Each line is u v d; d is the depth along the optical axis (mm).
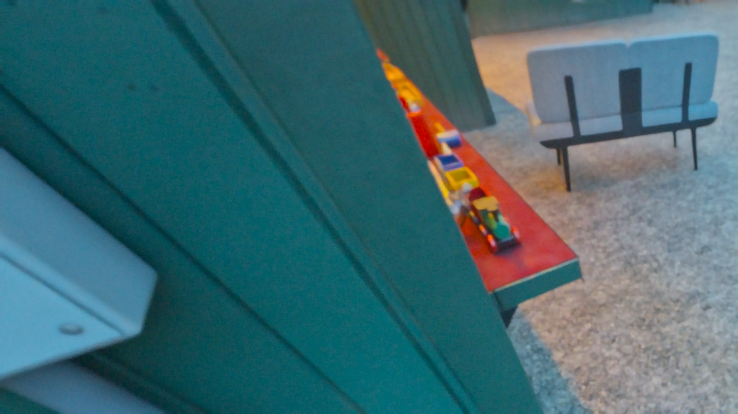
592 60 2133
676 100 2453
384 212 350
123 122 245
